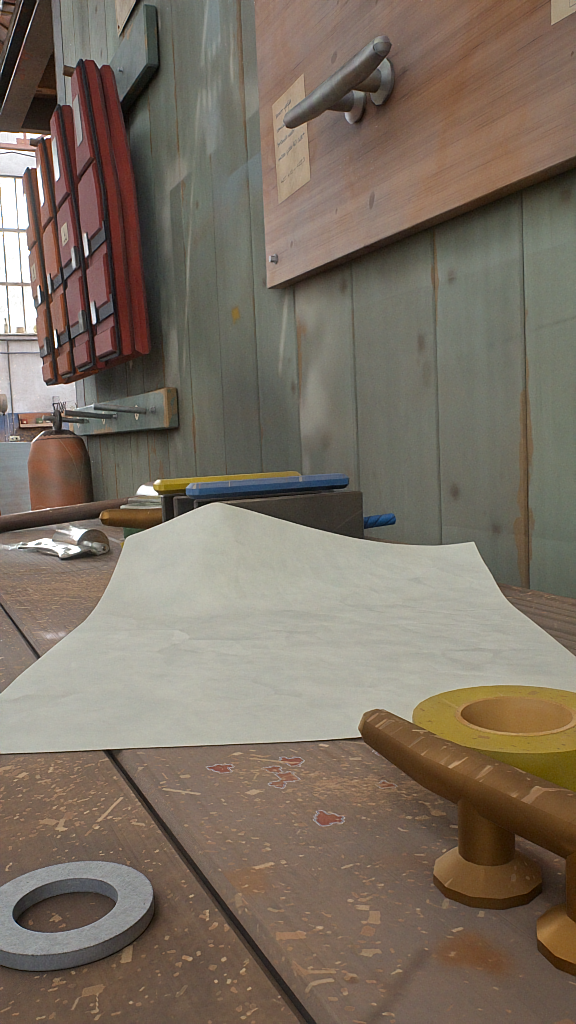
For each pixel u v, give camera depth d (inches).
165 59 55.19
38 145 71.19
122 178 56.88
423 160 29.27
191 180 52.63
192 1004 7.18
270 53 39.31
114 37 65.54
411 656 17.88
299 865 9.44
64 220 65.94
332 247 35.57
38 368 529.36
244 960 7.77
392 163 31.00
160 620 22.50
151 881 9.25
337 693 15.57
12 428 525.58
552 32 23.32
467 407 29.56
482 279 28.24
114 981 7.54
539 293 25.84
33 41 101.47
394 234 31.35
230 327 48.70
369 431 35.72
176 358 57.96
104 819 10.84
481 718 12.49
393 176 31.02
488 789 8.41
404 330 32.71
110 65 63.60
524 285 26.41
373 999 7.13
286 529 25.74
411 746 9.49
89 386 83.24
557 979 7.26
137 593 24.14
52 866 9.32
